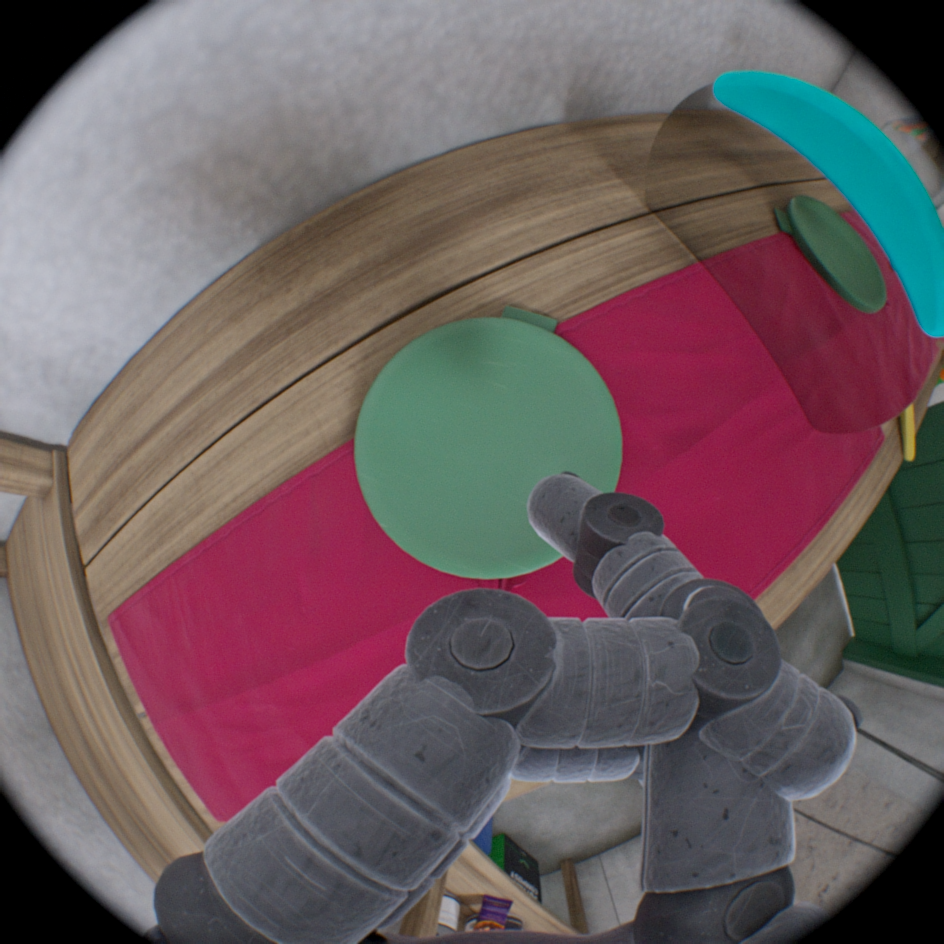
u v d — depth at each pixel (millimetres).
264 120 141
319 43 104
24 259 82
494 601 58
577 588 178
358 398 204
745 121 94
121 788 154
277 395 214
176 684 182
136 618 191
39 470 191
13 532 210
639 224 213
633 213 215
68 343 167
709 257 192
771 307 167
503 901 441
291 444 202
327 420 203
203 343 221
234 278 229
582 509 105
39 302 117
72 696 172
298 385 208
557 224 215
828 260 108
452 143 238
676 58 170
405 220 224
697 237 190
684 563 81
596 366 197
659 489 183
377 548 188
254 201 199
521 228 216
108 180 98
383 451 184
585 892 623
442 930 345
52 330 144
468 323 191
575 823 828
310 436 202
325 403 205
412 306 212
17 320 107
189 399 214
